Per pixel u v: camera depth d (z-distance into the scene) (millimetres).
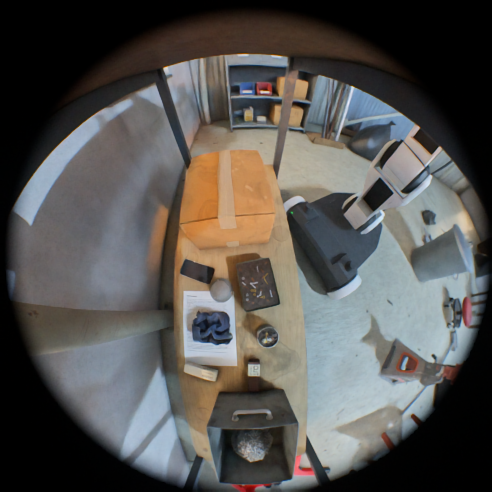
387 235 871
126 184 462
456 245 338
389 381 465
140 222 590
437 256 510
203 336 433
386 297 698
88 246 291
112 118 270
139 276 564
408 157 204
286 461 171
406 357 508
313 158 1167
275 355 443
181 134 516
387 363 524
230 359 437
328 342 631
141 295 558
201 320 465
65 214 196
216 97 1190
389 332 608
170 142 810
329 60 118
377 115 1039
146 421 272
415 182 220
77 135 161
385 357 547
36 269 107
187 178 450
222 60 724
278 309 505
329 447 319
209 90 1080
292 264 566
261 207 401
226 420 230
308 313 695
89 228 294
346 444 303
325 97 1121
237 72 839
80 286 246
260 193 418
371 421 354
